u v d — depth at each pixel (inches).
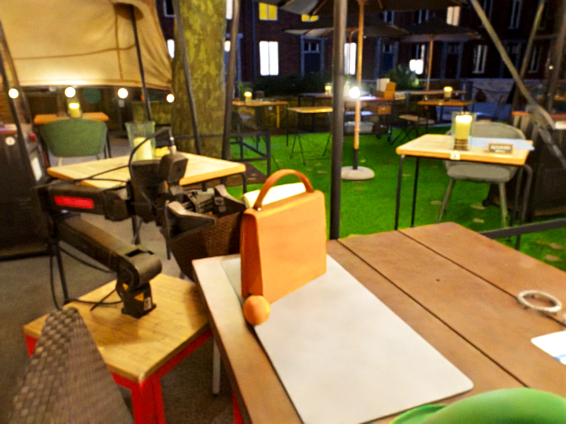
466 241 45.28
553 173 138.60
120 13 208.05
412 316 31.52
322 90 400.47
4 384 68.72
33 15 182.50
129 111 368.36
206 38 182.01
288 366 25.96
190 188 182.31
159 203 30.72
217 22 182.61
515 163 92.39
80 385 17.59
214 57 186.96
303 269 35.36
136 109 341.59
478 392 24.05
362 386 24.27
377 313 31.57
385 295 34.50
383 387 24.18
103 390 20.15
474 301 33.54
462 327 30.15
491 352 27.47
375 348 27.59
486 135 140.55
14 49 200.28
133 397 29.85
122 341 32.63
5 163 108.24
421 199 166.70
